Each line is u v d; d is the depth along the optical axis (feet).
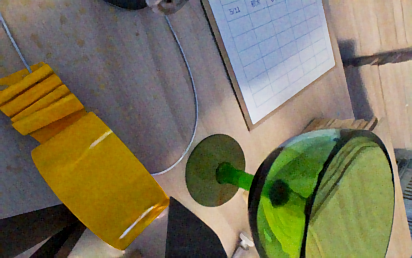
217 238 0.256
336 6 1.884
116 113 0.618
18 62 0.500
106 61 0.597
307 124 1.102
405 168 2.702
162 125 0.692
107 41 0.596
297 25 1.003
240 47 0.830
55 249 0.343
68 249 0.365
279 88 0.959
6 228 0.271
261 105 0.905
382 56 1.989
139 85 0.648
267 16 0.898
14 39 0.494
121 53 0.617
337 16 1.916
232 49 0.810
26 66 0.503
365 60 2.061
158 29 0.670
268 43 0.909
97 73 0.587
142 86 0.653
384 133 0.865
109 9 0.595
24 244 0.277
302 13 1.018
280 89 0.962
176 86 0.711
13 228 0.273
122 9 0.612
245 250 0.846
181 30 0.711
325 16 1.122
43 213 0.328
